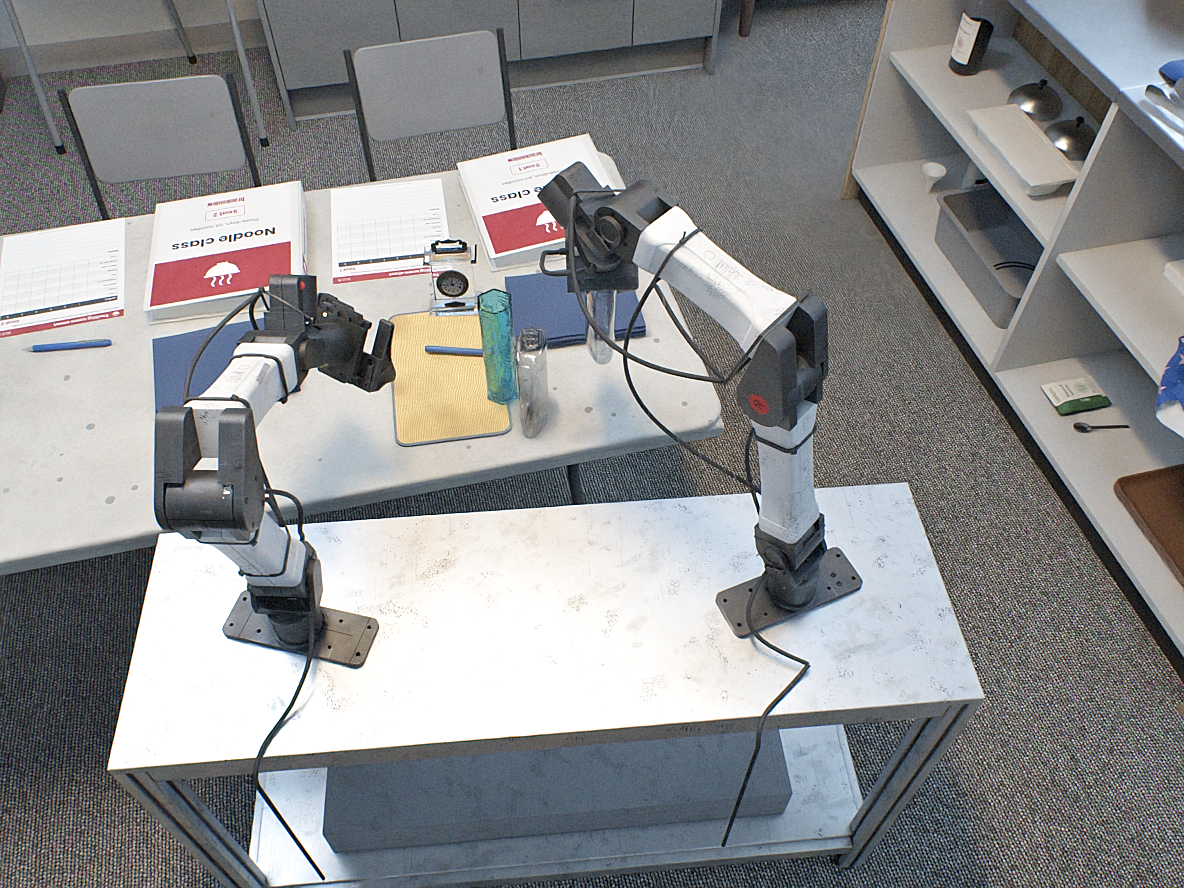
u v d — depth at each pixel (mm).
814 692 1271
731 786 1695
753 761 1275
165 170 2192
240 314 1717
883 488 1476
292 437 1545
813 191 3140
